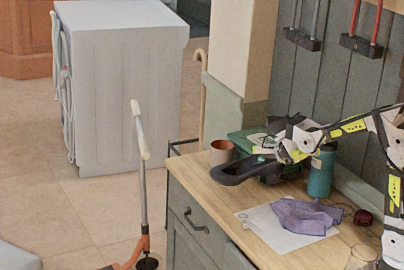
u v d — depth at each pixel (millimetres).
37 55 4672
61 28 3354
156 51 3247
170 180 2049
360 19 1675
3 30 4577
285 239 1656
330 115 1861
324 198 1864
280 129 1572
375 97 1673
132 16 3326
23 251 2598
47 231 2945
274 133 1587
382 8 1594
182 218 2011
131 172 3510
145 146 2093
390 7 1563
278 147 1633
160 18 3324
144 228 2506
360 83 1718
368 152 1736
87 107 3238
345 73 1767
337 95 1816
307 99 1952
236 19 2067
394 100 1611
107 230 2983
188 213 1932
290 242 1645
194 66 5213
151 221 3076
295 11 1865
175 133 3519
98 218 3071
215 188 1878
